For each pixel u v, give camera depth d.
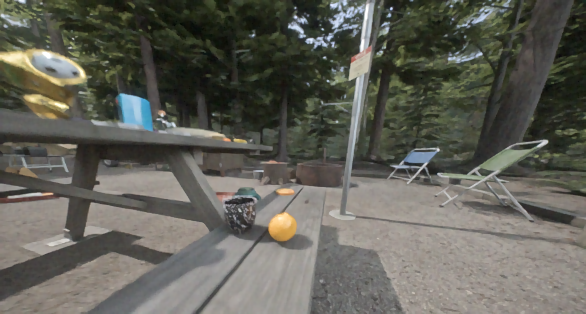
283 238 0.291
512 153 1.434
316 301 0.520
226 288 0.203
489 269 0.689
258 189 2.081
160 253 0.743
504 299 0.543
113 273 0.617
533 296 0.560
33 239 0.830
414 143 4.383
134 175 2.959
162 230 0.956
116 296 0.188
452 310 0.501
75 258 0.692
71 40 4.698
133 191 1.829
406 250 0.814
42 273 0.608
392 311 0.493
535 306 0.522
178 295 0.192
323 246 0.832
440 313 0.491
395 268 0.682
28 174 2.150
